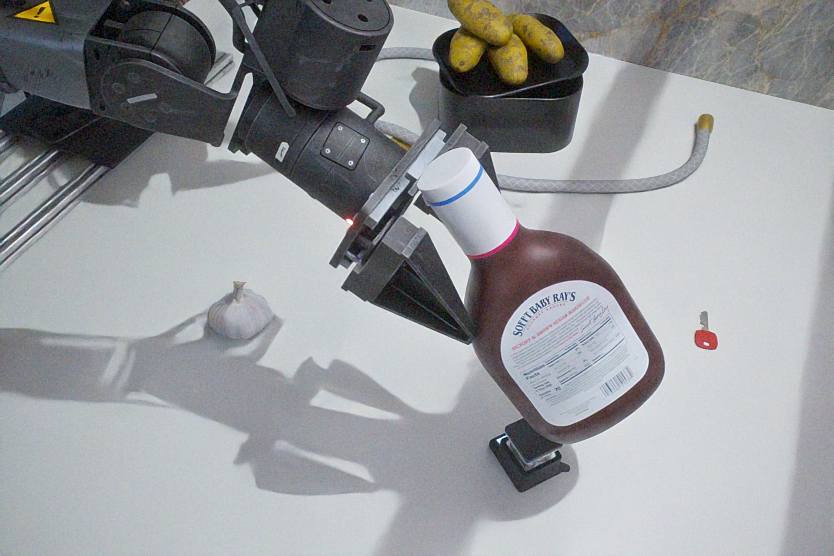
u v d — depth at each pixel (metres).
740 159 0.969
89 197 0.916
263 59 0.430
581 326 0.505
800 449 0.695
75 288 0.820
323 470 0.678
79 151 0.932
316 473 0.676
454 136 0.502
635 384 0.539
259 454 0.688
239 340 0.774
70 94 0.463
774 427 0.710
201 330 0.782
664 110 1.038
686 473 0.678
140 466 0.680
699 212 0.903
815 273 0.839
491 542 0.635
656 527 0.645
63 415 0.715
